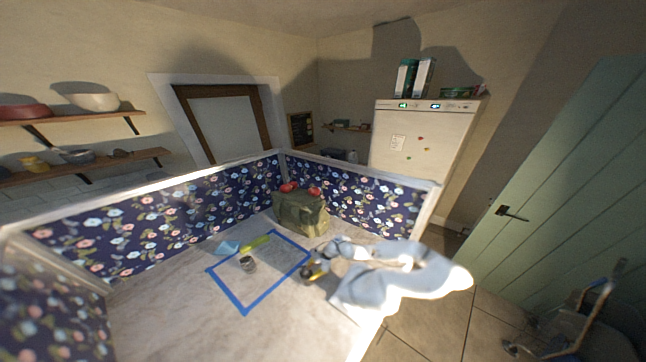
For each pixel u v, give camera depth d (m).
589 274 1.046
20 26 0.866
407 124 1.284
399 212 1.009
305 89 2.202
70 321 0.637
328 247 0.858
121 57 1.116
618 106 0.737
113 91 1.145
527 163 0.998
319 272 0.853
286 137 2.256
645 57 0.656
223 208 1.241
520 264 1.267
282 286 0.925
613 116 0.755
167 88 1.306
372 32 1.691
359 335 0.733
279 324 0.775
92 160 1.092
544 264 1.171
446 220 2.190
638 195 0.806
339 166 1.057
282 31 1.714
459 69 1.463
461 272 0.530
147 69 1.213
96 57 1.052
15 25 0.857
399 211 1.005
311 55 2.078
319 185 1.332
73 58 1.000
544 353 1.072
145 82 1.229
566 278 1.128
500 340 1.239
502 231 1.243
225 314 0.816
